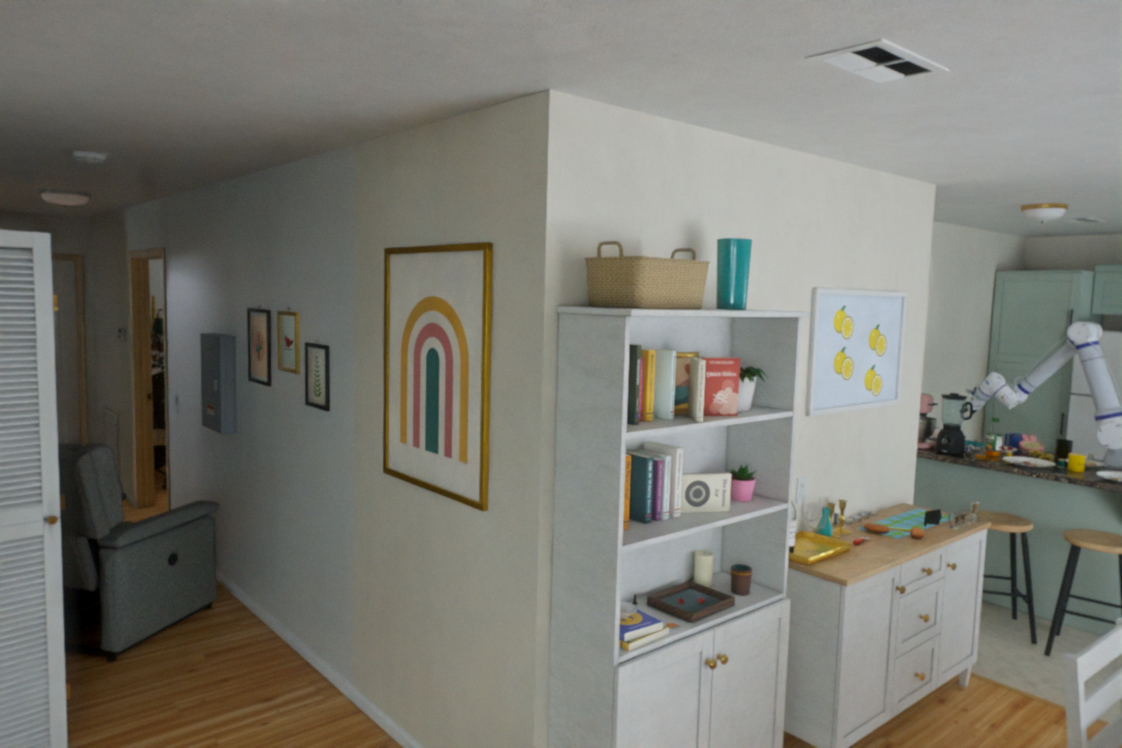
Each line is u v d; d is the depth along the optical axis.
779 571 2.874
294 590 4.009
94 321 7.483
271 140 3.271
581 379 2.362
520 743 2.589
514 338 2.522
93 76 2.344
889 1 1.596
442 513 2.898
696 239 2.831
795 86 2.238
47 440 2.927
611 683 2.318
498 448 2.613
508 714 2.634
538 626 2.504
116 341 6.819
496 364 2.602
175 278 5.385
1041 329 6.230
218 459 4.848
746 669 2.733
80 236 7.359
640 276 2.255
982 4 1.601
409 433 3.034
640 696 2.379
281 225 3.937
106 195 5.494
